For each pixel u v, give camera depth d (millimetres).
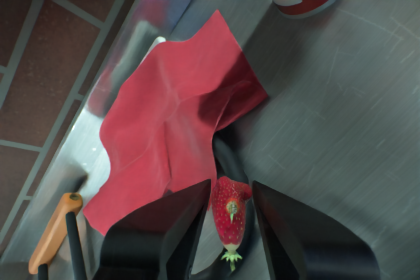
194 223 116
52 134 368
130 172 269
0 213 409
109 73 331
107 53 330
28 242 450
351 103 144
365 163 131
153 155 261
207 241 193
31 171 389
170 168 248
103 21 309
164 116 289
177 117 235
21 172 382
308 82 168
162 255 68
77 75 334
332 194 138
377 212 121
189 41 292
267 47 204
